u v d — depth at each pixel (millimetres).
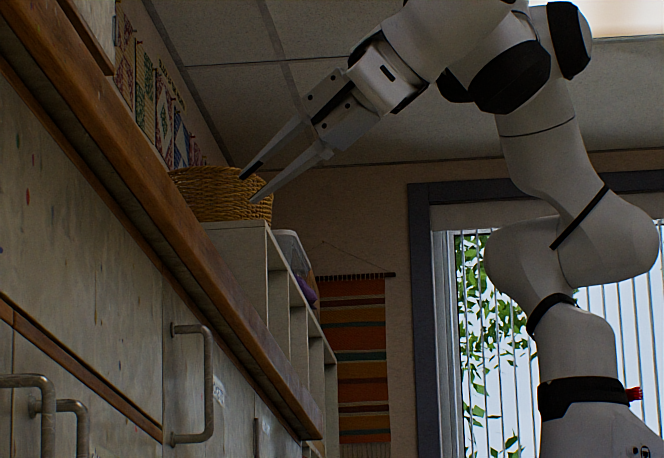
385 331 5968
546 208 6041
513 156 2539
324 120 2016
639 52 5190
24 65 1114
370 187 6116
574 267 2554
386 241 6060
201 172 4268
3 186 1070
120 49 4388
